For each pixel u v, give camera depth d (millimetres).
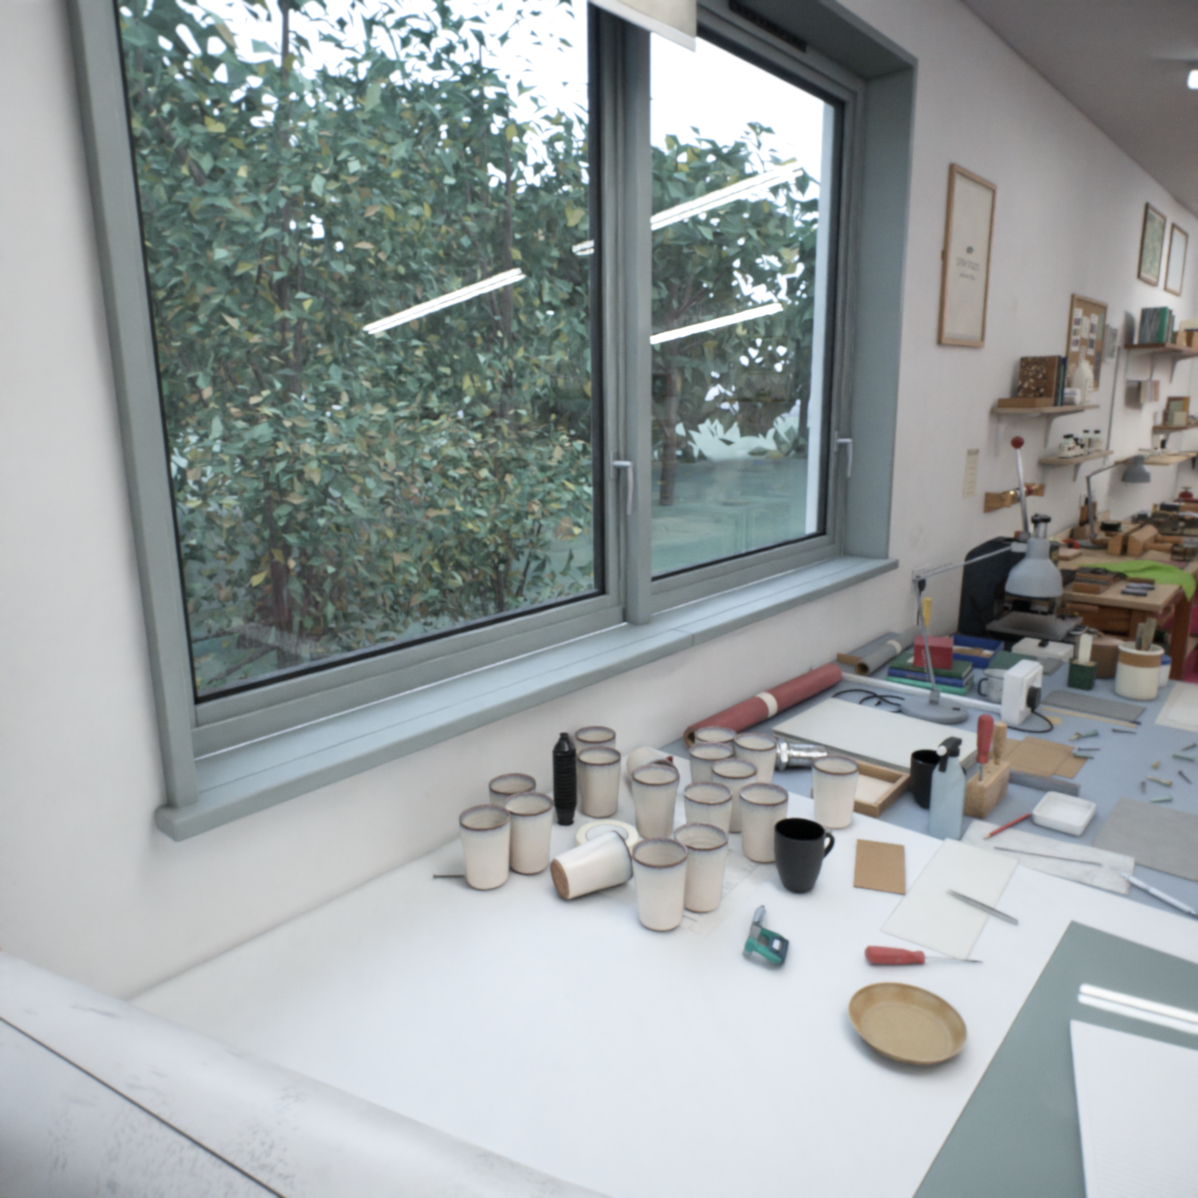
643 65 1897
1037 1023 1161
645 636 2054
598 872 1446
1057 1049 1115
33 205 1023
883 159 2736
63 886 1146
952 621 3656
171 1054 286
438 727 1514
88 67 1016
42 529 1074
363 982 1258
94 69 1021
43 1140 265
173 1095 268
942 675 2504
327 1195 235
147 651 1188
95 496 1114
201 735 1386
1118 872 1561
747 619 2257
